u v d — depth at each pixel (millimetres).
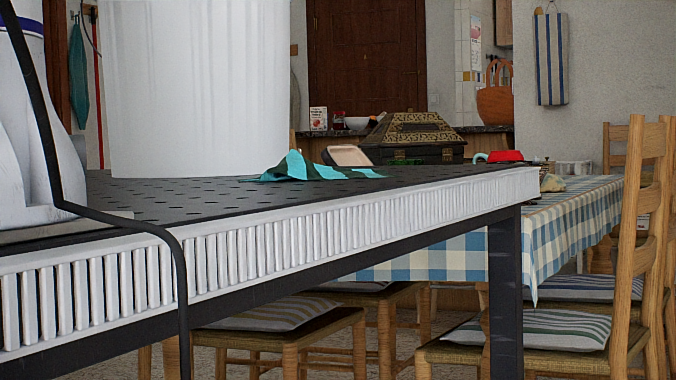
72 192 542
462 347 1995
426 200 970
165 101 1322
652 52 4161
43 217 514
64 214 532
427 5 7358
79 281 490
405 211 921
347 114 7682
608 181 2589
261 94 1365
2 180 493
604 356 1882
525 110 4399
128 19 1330
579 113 4303
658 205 2008
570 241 1971
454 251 1699
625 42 4204
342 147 2072
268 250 672
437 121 2756
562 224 1894
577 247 2042
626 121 4223
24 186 528
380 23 7520
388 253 983
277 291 766
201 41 1314
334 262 864
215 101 1326
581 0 4268
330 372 3626
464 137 4720
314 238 740
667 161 2109
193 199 844
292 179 1177
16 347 449
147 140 1337
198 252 592
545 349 1943
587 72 4277
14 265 447
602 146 4272
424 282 2941
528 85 4387
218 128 1331
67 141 558
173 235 565
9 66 520
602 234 2372
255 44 1351
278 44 1392
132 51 1333
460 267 1694
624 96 4220
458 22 6294
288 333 2179
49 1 5010
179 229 599
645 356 2147
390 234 881
